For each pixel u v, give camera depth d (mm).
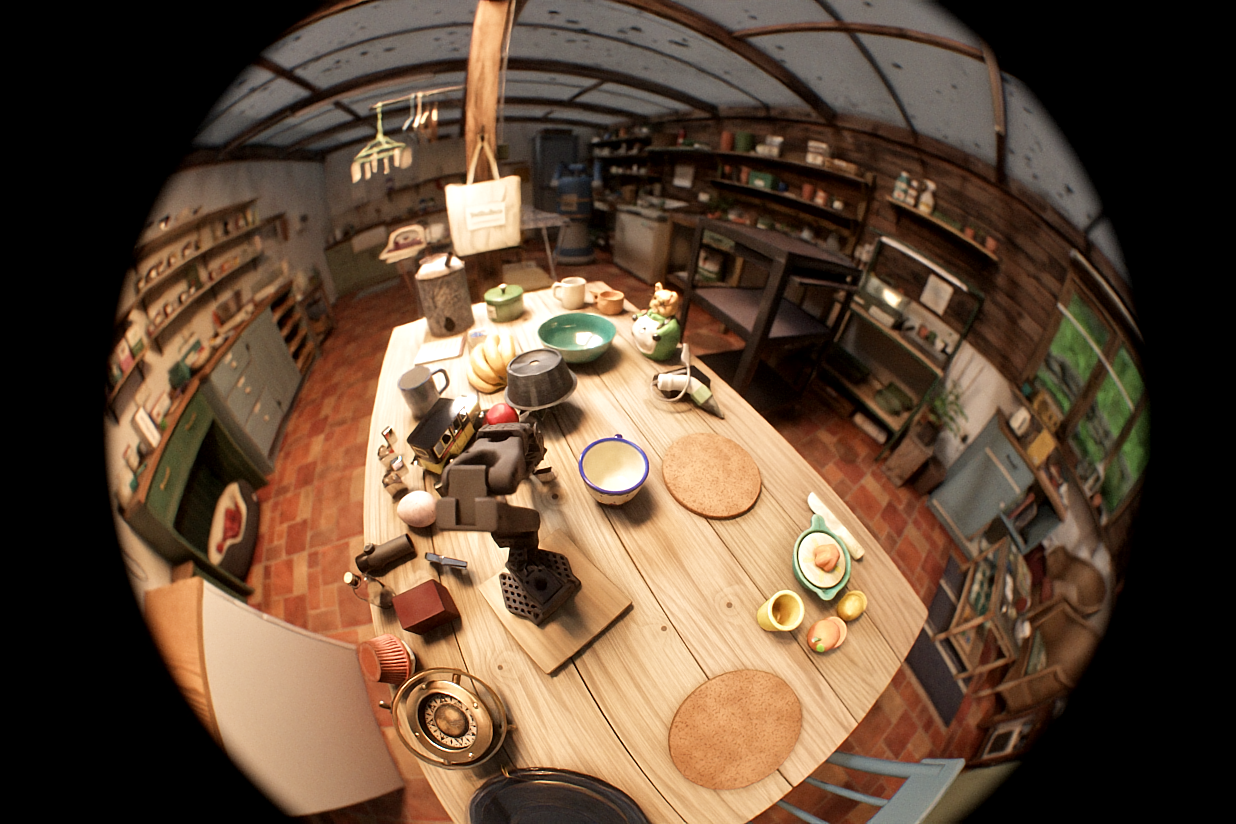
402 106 1364
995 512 835
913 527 1244
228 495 660
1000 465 812
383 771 262
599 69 1342
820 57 526
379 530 386
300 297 1550
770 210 2159
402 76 701
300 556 811
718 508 480
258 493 921
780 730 221
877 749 412
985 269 789
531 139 3480
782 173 1853
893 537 1209
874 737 468
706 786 170
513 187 914
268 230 1092
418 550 381
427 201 3393
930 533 1203
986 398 1044
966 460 1100
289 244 1569
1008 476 755
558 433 585
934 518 1278
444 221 3446
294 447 1238
